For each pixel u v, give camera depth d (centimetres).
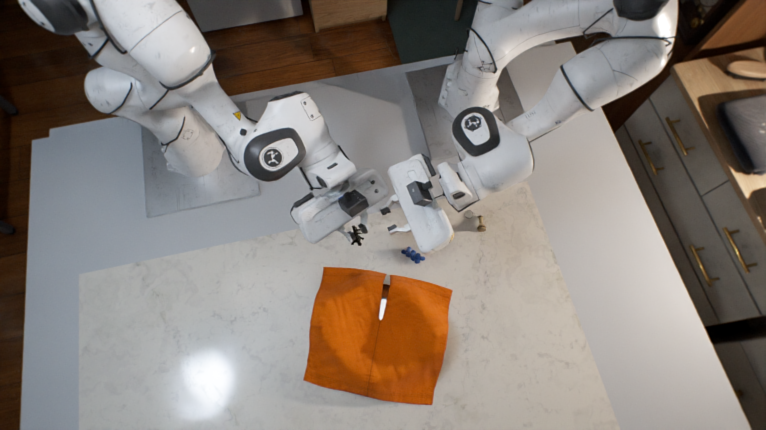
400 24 266.5
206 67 74.3
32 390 114.1
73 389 114.2
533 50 151.0
